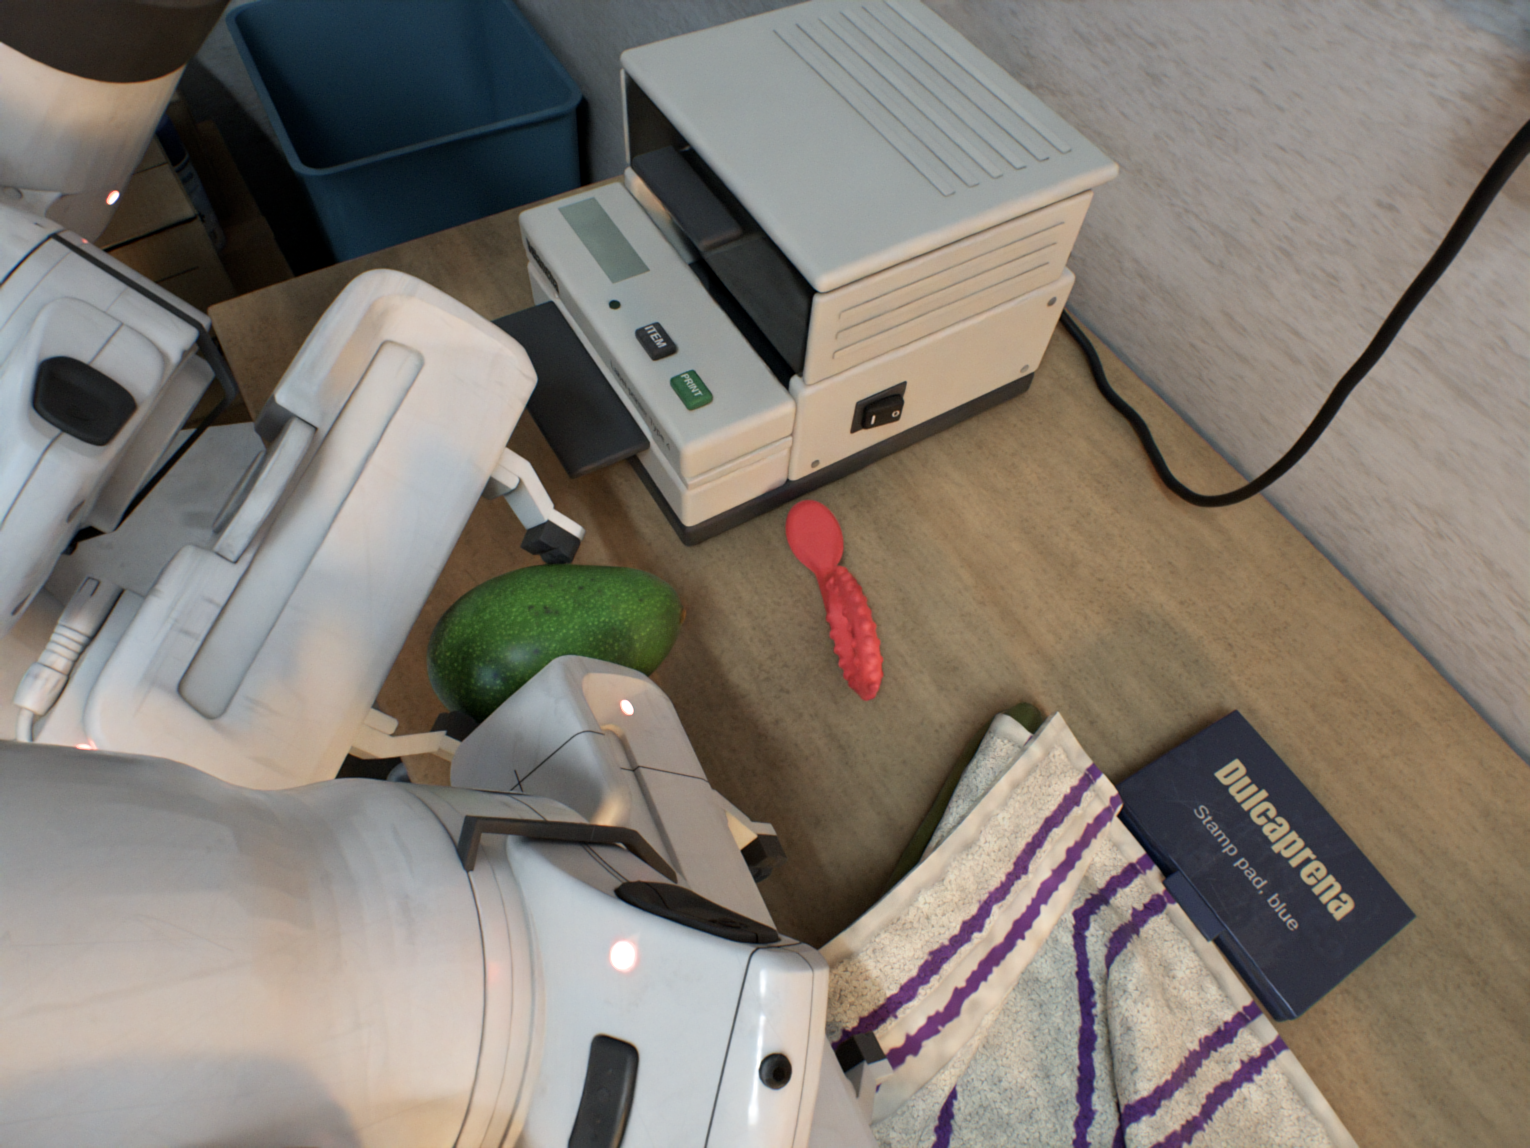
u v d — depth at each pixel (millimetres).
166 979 130
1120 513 556
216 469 772
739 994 173
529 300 620
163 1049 127
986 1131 386
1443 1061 410
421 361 356
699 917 192
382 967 162
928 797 461
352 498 332
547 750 280
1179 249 566
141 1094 123
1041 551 539
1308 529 570
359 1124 152
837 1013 381
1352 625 525
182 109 1124
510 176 1233
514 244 646
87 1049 120
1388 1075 406
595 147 1319
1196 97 514
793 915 429
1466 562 490
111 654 293
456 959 171
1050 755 425
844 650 486
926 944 386
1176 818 443
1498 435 449
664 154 473
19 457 225
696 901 202
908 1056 377
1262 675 506
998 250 460
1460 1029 417
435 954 169
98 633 293
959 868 395
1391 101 427
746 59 492
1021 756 416
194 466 773
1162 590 530
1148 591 529
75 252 276
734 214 600
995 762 414
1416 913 444
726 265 571
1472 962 433
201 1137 129
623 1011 178
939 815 422
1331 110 453
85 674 289
